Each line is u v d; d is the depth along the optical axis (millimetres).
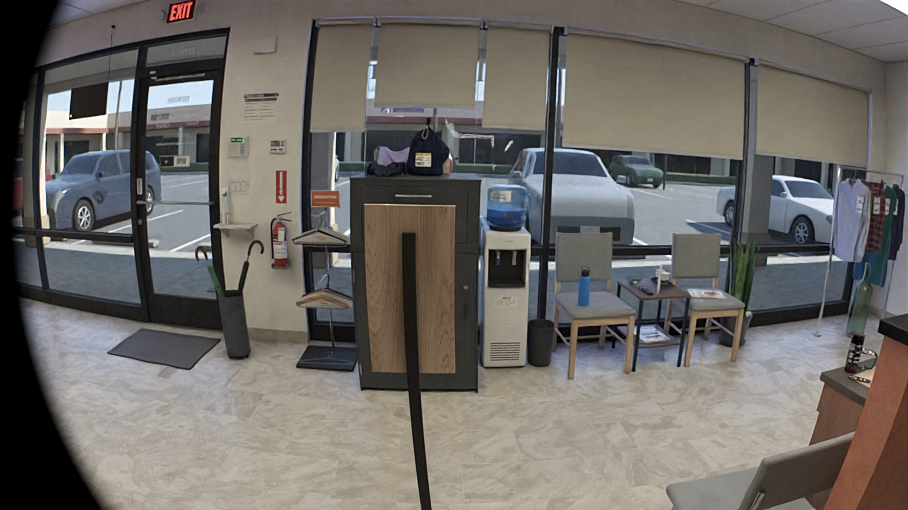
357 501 1687
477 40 3274
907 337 722
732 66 3704
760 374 3145
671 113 3641
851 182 3761
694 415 2623
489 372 3169
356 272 2611
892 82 4035
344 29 3062
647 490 1925
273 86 3005
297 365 2863
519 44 3339
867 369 1343
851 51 3969
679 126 3668
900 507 830
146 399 1957
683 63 3610
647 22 3505
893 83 4022
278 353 3032
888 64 4056
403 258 1377
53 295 2674
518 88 3380
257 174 3069
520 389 2948
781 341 3771
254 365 2772
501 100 3367
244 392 2394
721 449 2233
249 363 2784
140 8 2583
